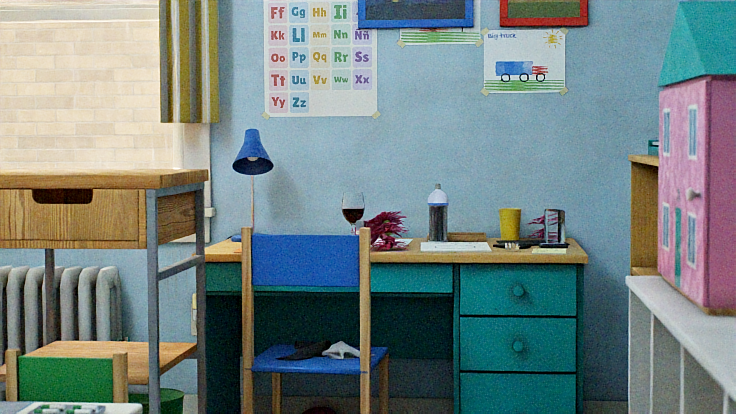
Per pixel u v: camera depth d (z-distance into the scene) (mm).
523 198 4249
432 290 3695
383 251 3772
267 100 4314
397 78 4267
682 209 2293
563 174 4230
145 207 3059
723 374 1580
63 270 4308
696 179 2141
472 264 3679
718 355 1711
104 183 3068
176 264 3279
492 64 4230
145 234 3062
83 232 3078
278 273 3478
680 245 2316
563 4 4180
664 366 2300
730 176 2066
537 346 3674
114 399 2804
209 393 3855
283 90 4307
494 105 4240
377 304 4257
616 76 4194
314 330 4284
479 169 4258
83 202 3583
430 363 4314
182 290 4386
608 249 4230
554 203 4239
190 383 4403
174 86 4246
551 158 4231
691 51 2179
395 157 4284
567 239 4161
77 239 3081
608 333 4247
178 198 3361
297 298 4284
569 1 4178
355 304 4265
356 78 4279
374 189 4297
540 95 4222
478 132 4250
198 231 3536
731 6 2287
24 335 4302
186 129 4330
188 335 4393
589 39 4195
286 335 4295
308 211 4325
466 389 3702
